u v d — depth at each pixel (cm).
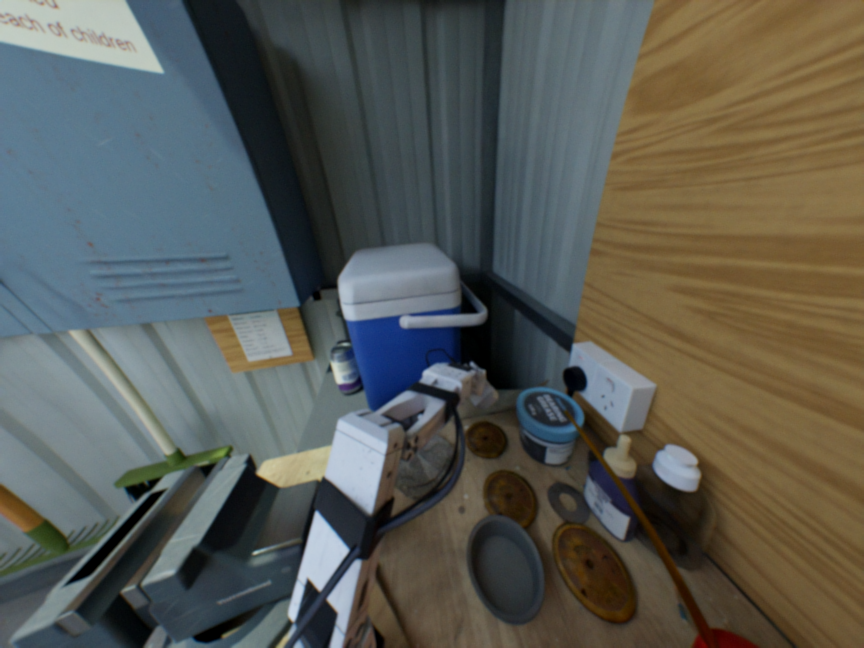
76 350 94.4
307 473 45.4
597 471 35.2
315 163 83.1
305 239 77.0
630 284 36.9
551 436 39.6
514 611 30.0
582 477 41.8
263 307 65.3
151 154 51.8
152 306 61.5
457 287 54.6
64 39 46.6
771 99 24.5
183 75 48.7
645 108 33.3
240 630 29.3
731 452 29.6
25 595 121.4
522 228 75.3
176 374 101.6
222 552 26.6
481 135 86.0
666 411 34.9
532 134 66.1
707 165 28.0
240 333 94.3
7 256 55.4
